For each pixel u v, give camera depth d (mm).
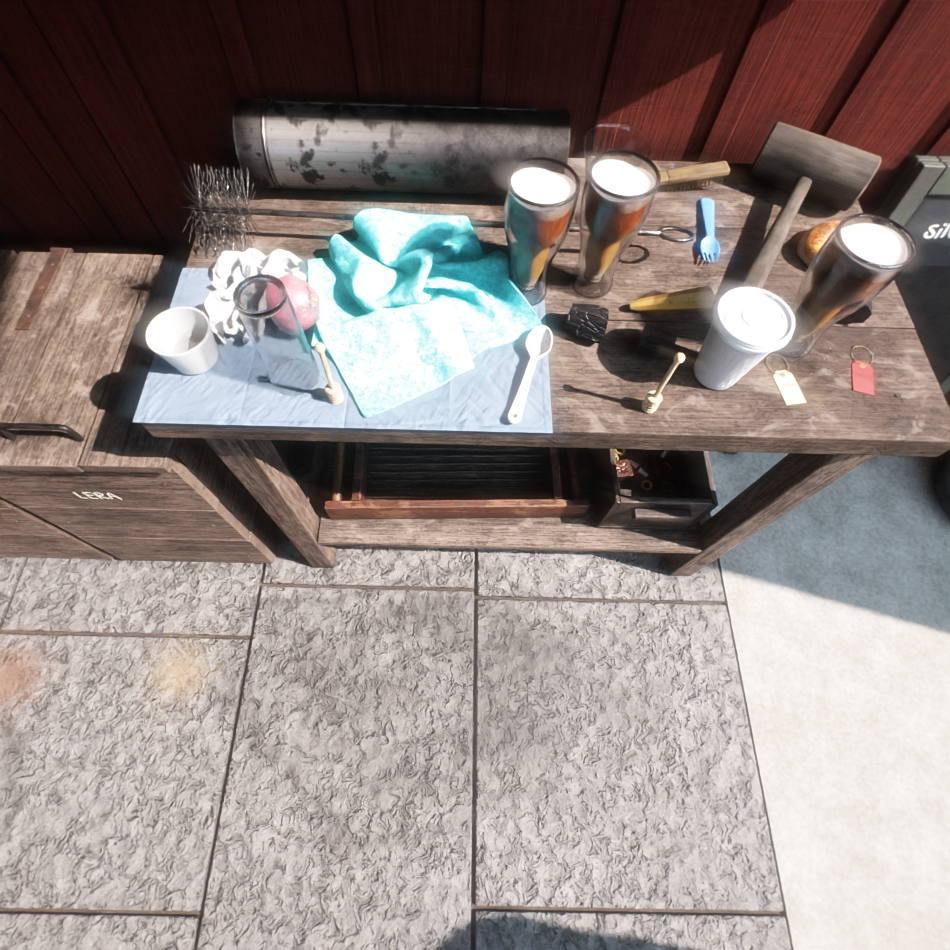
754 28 783
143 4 776
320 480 1325
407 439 729
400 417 704
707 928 1123
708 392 733
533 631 1375
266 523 1344
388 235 779
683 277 824
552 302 797
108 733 1258
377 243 778
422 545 1243
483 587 1422
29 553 1366
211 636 1367
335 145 796
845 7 764
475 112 795
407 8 775
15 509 1086
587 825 1197
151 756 1240
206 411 702
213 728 1267
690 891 1149
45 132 939
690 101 881
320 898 1133
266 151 799
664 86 861
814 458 860
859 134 924
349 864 1159
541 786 1228
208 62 842
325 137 792
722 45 809
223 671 1321
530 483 1309
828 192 855
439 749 1256
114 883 1138
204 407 705
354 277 752
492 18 777
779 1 753
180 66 848
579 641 1367
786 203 839
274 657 1337
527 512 1234
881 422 718
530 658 1345
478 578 1433
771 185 919
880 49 803
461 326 752
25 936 1098
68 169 1001
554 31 797
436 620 1383
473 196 893
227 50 820
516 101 886
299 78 861
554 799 1217
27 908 1126
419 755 1250
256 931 1107
